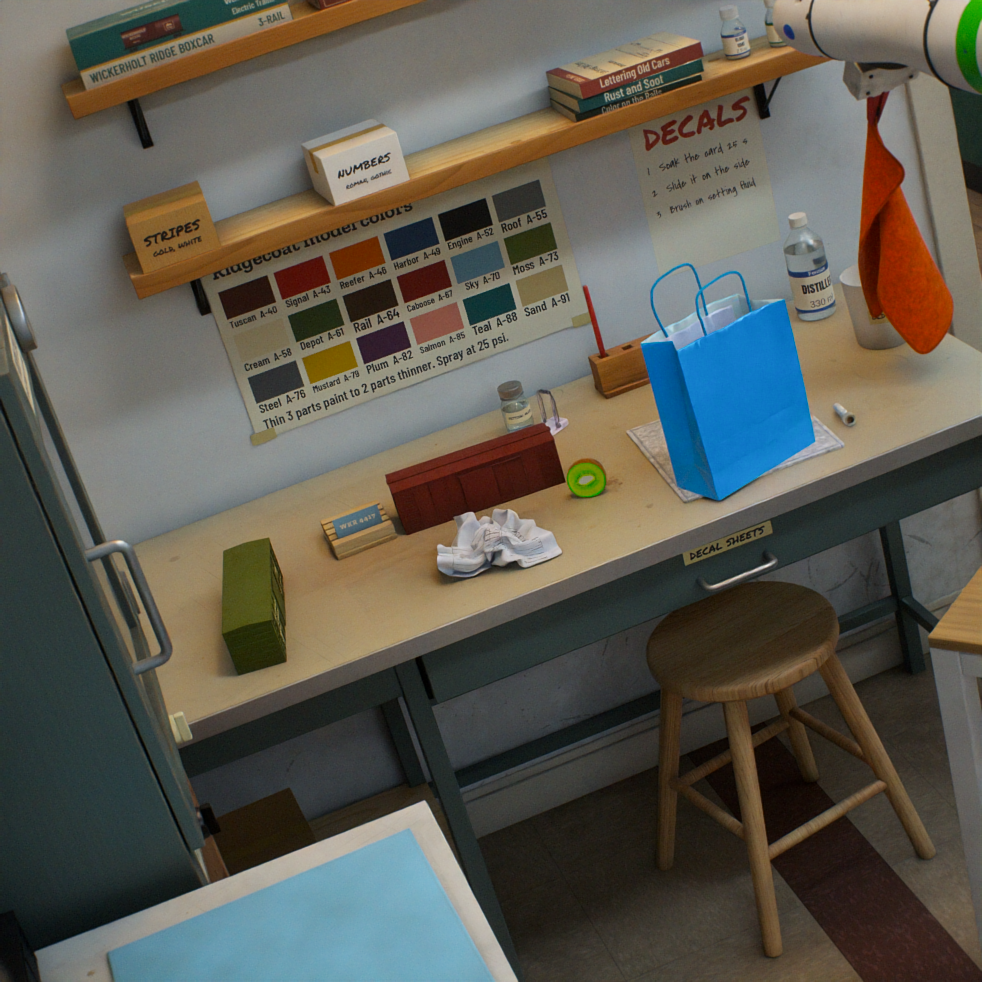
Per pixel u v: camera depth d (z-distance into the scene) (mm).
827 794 3118
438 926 1674
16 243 2669
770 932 2787
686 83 2714
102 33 2467
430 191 2645
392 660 2408
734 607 2865
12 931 1728
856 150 3007
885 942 2763
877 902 2847
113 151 2662
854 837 3000
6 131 2606
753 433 2516
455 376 2948
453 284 2888
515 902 3081
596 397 2915
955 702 2076
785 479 2519
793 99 2942
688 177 2937
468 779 3164
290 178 2754
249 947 1715
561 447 2788
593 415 2859
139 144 2670
